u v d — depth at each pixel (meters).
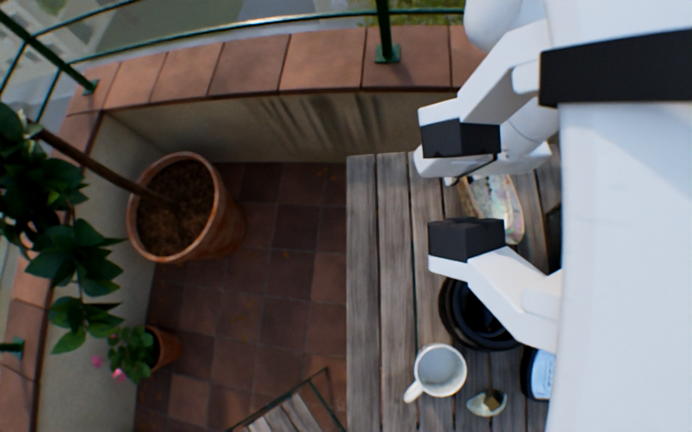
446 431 0.493
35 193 0.492
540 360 0.459
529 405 0.480
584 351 0.052
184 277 1.449
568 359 0.055
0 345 0.813
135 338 1.143
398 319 0.559
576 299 0.053
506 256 0.090
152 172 1.227
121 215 1.284
